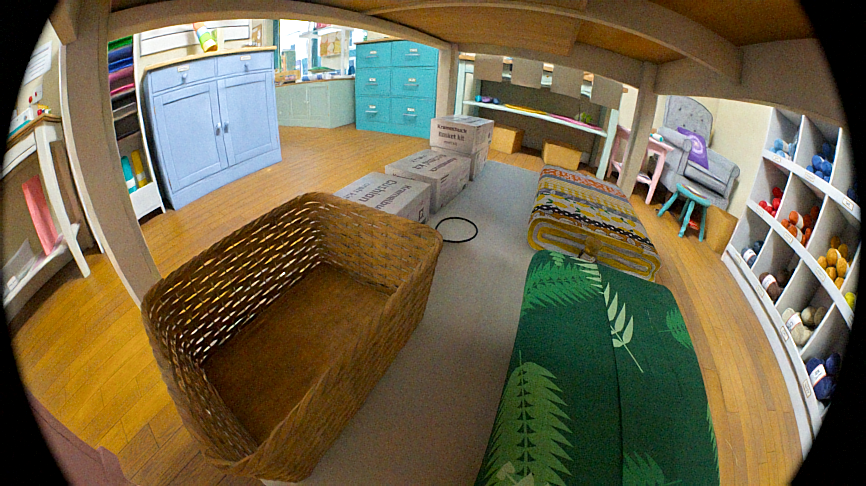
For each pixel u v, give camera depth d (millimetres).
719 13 117
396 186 513
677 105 1426
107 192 135
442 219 581
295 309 334
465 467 191
